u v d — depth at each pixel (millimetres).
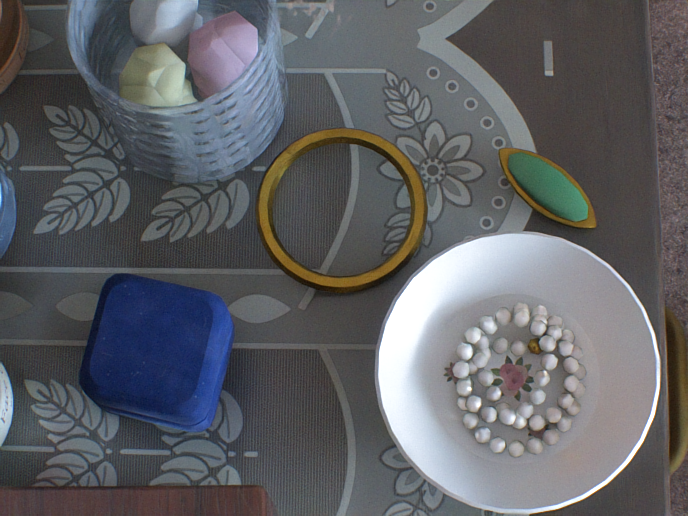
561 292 605
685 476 1329
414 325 597
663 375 611
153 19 580
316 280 610
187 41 602
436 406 597
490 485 579
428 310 600
